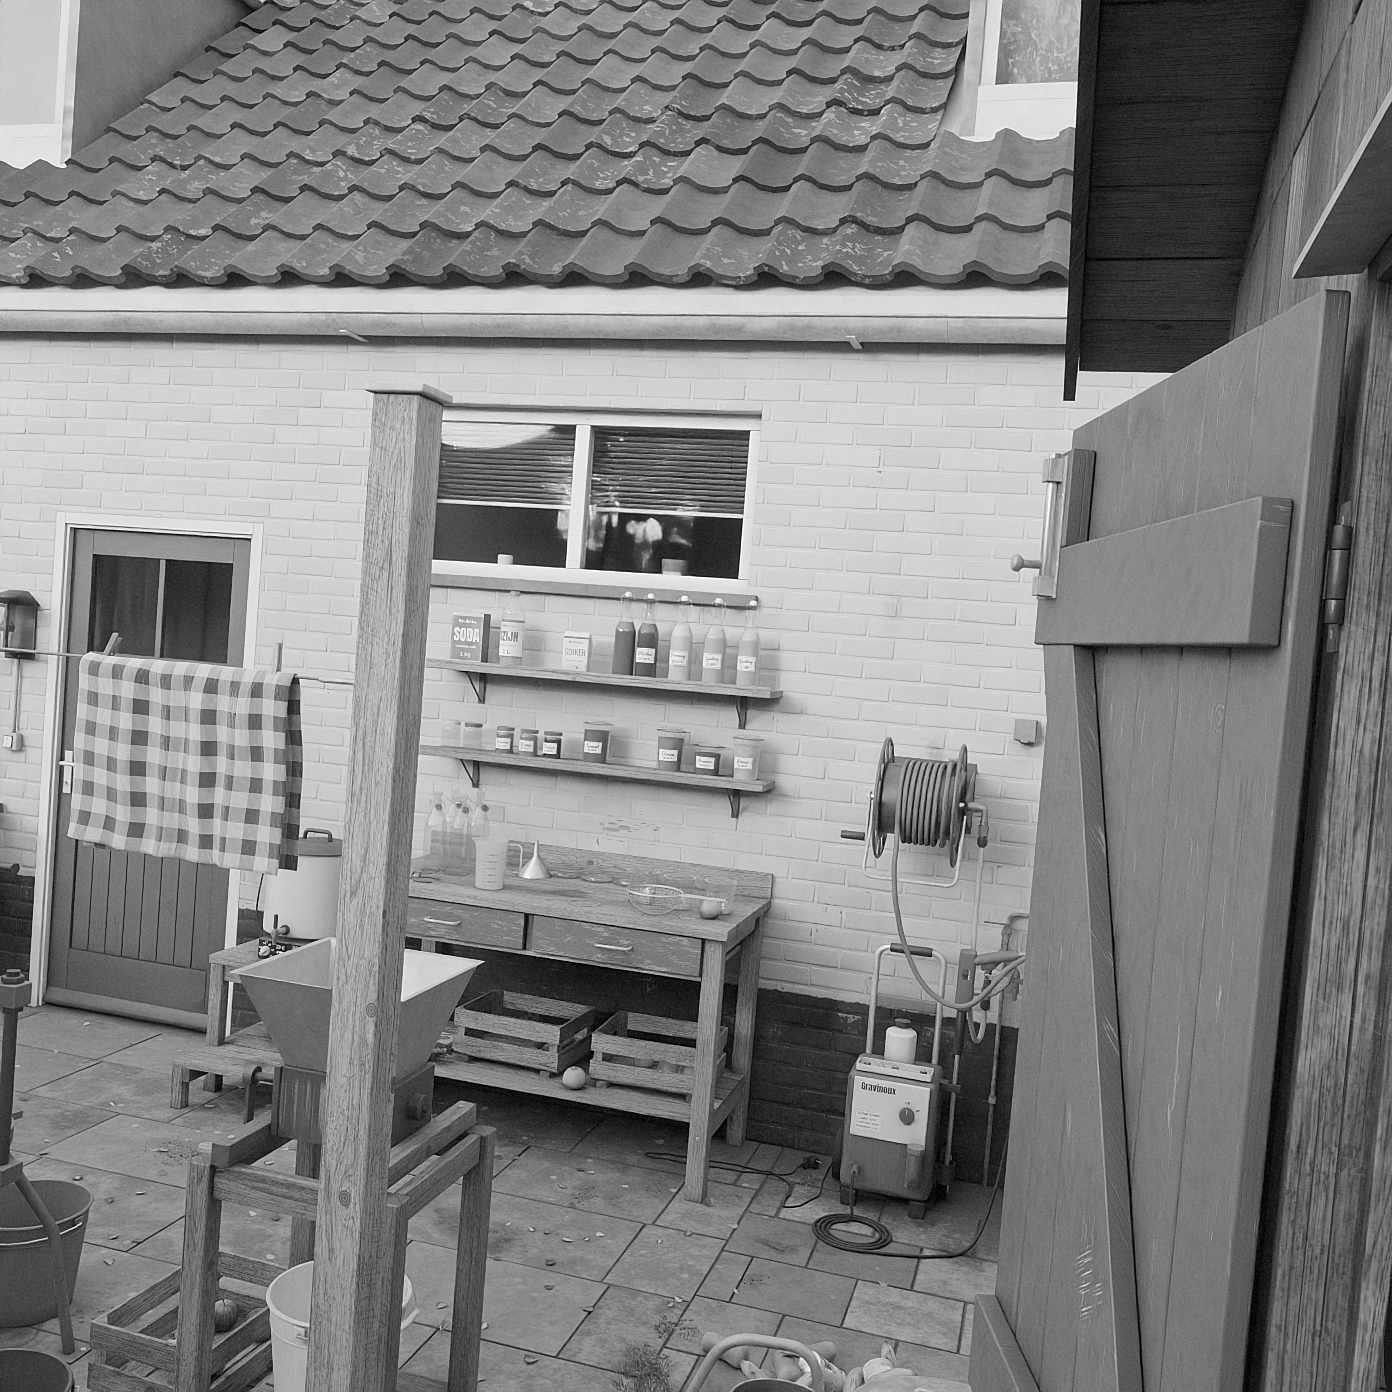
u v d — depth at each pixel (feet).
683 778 14.950
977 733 14.690
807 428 15.160
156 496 17.656
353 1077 6.585
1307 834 3.040
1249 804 2.980
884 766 13.878
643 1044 14.270
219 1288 10.636
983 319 14.082
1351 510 2.831
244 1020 17.406
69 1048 16.804
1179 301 6.088
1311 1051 2.860
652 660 15.299
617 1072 14.350
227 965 15.623
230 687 6.854
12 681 18.369
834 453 15.077
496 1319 11.045
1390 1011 2.775
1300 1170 2.870
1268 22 4.535
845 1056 15.169
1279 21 4.523
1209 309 6.108
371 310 16.083
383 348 16.665
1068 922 4.033
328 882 15.491
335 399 16.868
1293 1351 2.880
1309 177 3.973
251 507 17.244
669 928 13.588
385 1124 6.737
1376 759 2.814
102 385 17.876
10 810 18.419
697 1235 12.907
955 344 14.681
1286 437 2.940
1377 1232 2.788
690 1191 13.669
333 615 16.942
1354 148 3.249
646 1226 13.019
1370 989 2.825
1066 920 4.055
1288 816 2.865
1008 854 14.610
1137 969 3.610
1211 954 3.124
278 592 17.163
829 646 15.133
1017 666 14.550
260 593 17.237
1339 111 3.501
